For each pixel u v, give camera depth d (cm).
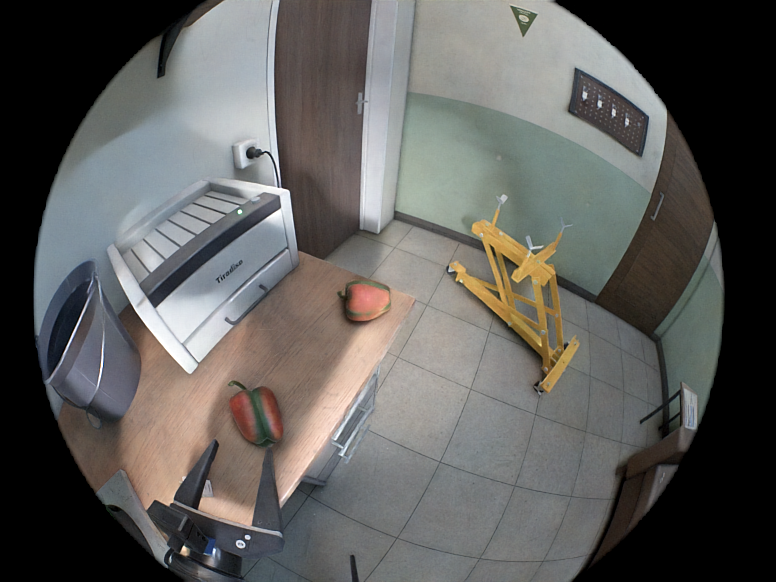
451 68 113.8
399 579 54.3
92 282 22.3
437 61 113.7
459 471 91.5
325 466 68.7
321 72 90.2
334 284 57.3
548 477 83.6
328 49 82.5
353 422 78.1
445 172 170.7
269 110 67.2
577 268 159.9
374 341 48.1
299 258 62.6
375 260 180.3
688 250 77.8
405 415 110.0
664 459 35.9
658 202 85.3
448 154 160.1
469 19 78.1
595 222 130.8
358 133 145.1
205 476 20.8
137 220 44.3
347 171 155.7
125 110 22.8
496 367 128.2
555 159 122.5
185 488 17.3
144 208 45.1
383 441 101.2
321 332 48.6
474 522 73.4
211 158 58.6
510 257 122.5
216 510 23.4
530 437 100.2
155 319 28.9
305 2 48.5
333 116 117.2
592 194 120.8
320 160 127.8
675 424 63.7
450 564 58.8
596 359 130.3
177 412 33.5
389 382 121.1
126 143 29.7
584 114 88.1
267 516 17.4
